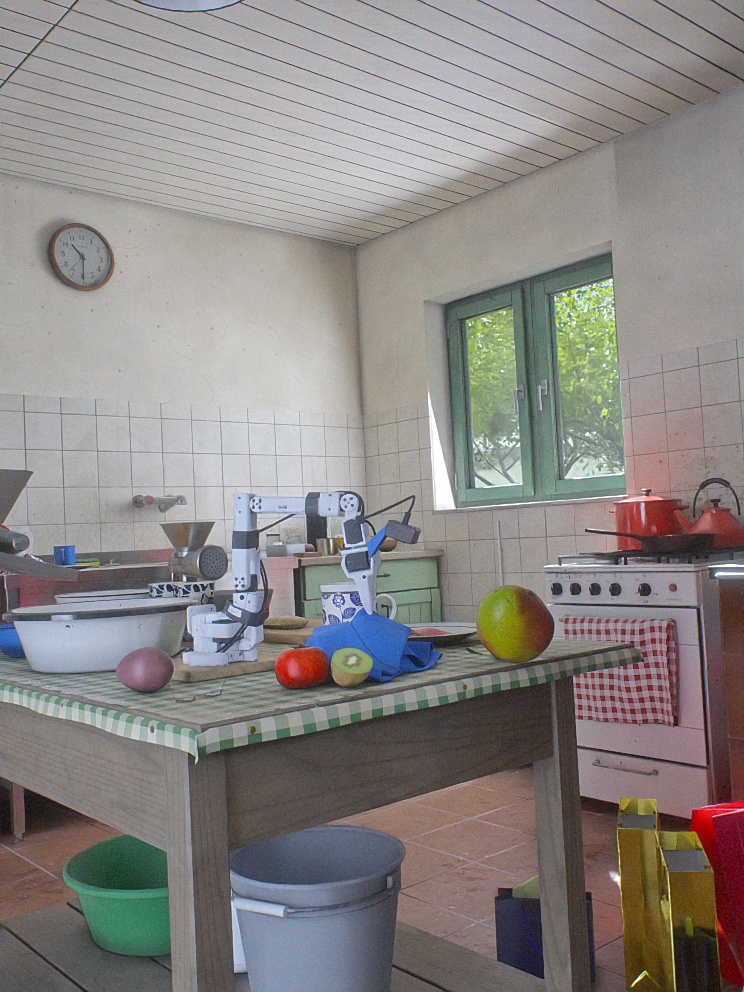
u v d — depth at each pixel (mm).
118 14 2742
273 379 4640
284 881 1626
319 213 4496
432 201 4410
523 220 4153
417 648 1408
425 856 2810
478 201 4355
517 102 3434
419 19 2848
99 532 4006
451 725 1357
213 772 1095
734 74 3302
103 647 1471
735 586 2705
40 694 1337
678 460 3589
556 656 1417
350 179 4090
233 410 4479
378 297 4894
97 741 1262
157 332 4244
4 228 3826
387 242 4836
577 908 1502
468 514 4424
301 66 3095
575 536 3960
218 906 1088
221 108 3363
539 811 1522
